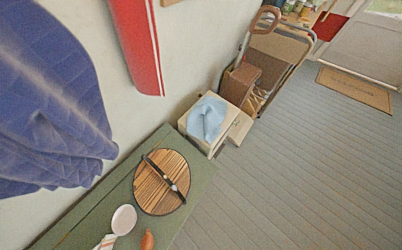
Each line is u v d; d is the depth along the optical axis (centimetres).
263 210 105.2
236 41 134.4
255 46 119.3
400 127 152.8
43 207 57.4
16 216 50.3
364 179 120.0
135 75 51.9
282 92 181.1
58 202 62.3
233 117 93.7
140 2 34.7
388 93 183.1
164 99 87.3
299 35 98.1
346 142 140.5
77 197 70.2
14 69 24.5
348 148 136.7
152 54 44.4
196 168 80.4
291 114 160.0
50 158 36.1
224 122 91.0
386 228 100.5
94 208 68.1
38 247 59.6
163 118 98.4
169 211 60.1
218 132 84.8
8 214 47.8
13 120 25.0
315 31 202.6
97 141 44.5
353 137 144.1
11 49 26.8
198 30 79.2
